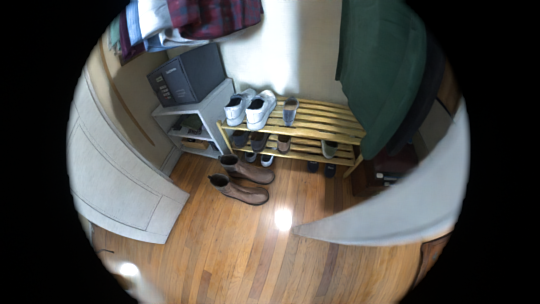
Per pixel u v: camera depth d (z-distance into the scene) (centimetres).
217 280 36.2
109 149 18.3
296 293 30.6
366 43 15.9
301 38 41.7
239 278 38.3
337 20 28.1
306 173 73.8
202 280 34.6
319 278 34.8
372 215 5.7
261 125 51.2
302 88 64.5
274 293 31.8
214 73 53.6
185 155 90.9
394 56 9.6
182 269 36.8
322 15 28.6
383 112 15.3
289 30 39.5
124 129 38.5
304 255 45.1
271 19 36.0
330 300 22.4
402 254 23.2
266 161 80.3
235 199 67.3
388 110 13.7
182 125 67.4
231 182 57.5
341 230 9.4
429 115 22.1
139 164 33.6
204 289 30.3
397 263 20.7
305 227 26.8
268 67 58.7
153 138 63.2
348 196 61.1
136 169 32.2
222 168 80.9
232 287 34.0
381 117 16.0
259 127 50.9
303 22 34.4
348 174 63.6
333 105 60.4
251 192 63.5
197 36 15.3
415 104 10.0
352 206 56.9
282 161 80.7
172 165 82.5
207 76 49.4
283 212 61.0
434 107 16.9
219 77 58.5
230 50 52.7
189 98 47.4
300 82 61.8
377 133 17.5
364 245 40.5
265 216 60.4
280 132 50.6
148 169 38.6
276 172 76.2
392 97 12.1
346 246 43.5
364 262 33.5
